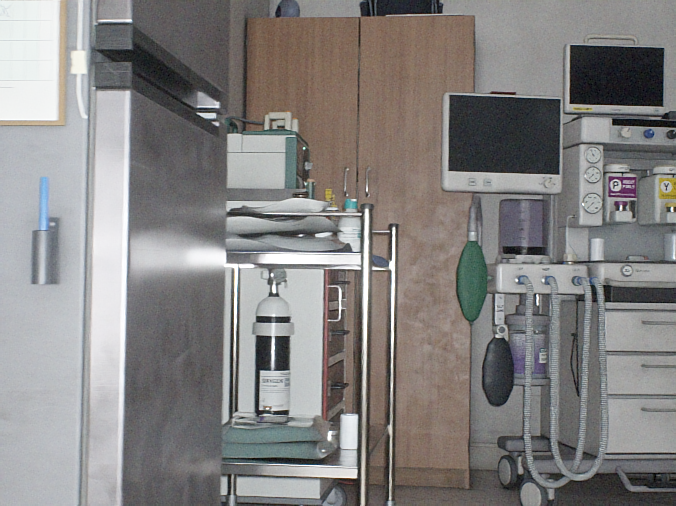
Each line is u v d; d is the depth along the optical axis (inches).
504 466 176.33
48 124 62.64
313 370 133.33
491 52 195.97
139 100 63.92
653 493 174.46
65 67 62.64
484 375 152.15
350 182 177.24
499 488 176.11
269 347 129.37
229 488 123.76
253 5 186.78
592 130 162.35
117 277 62.17
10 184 63.02
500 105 161.73
